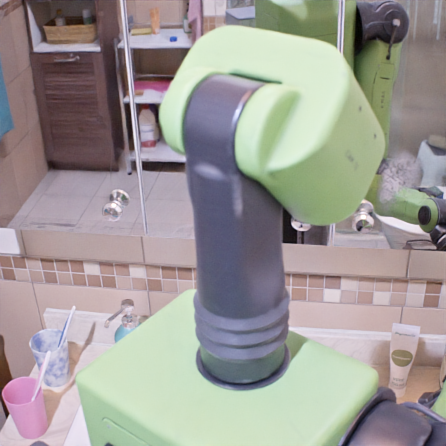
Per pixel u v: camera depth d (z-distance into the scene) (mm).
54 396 1348
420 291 1309
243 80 400
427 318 1339
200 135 398
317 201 424
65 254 1390
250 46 424
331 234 1115
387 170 1018
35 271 1426
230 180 398
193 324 542
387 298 1328
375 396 491
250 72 417
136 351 517
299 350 512
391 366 1293
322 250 1294
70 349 1468
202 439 441
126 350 518
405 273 1293
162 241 1338
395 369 1288
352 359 504
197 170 410
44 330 1370
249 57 421
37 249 1395
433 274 1285
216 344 470
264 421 453
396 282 1306
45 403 1332
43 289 1448
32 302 1473
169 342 524
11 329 1526
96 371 499
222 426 451
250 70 417
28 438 1249
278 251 461
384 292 1323
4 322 1518
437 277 1287
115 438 496
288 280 1341
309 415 456
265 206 430
